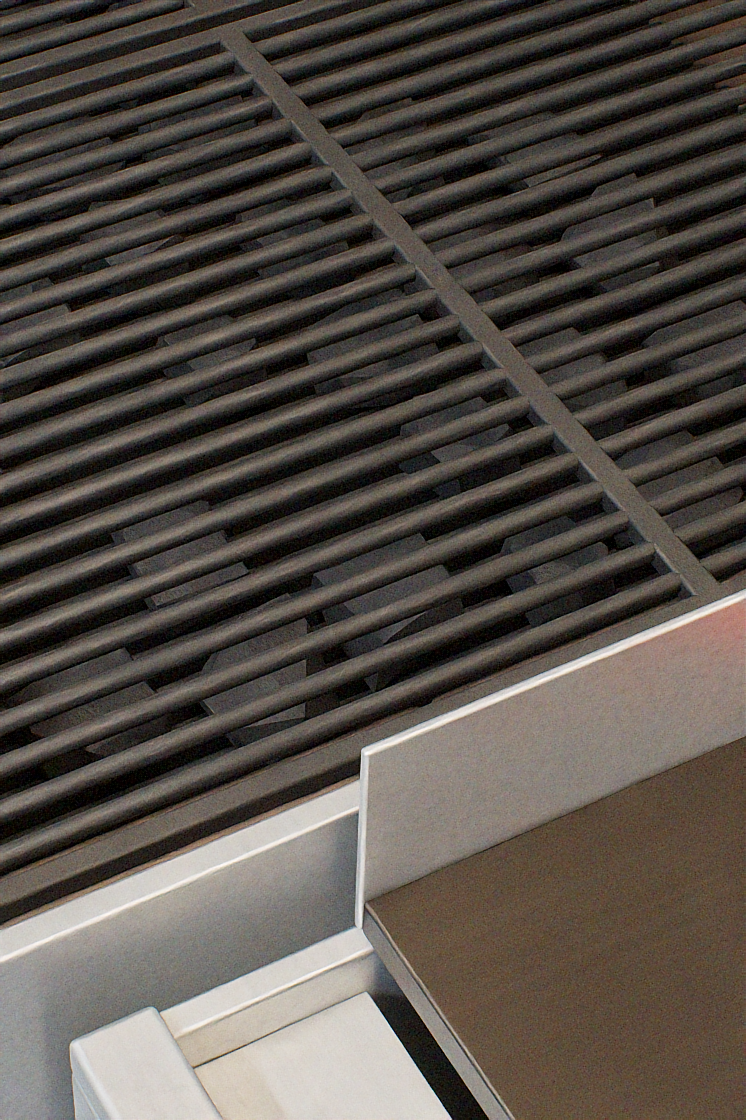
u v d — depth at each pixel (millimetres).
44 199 1146
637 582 1175
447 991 870
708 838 914
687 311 1114
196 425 1065
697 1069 854
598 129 1381
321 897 928
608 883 900
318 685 975
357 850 881
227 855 891
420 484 1044
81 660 983
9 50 1215
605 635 993
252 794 940
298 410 1067
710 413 1075
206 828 935
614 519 1032
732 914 893
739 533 1208
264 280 1117
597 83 1211
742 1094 848
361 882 888
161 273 1263
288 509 1208
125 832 928
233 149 1177
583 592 1133
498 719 866
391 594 1122
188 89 1383
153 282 1264
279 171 1362
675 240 1140
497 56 1221
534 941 884
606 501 1044
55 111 1186
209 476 1041
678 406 1248
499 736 872
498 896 896
